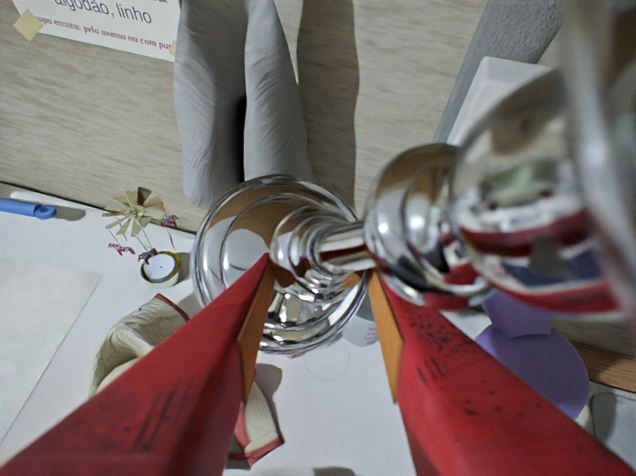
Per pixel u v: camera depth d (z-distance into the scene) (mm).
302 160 332
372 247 69
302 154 329
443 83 285
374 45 277
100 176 513
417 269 66
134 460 62
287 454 373
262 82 251
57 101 416
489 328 303
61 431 68
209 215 222
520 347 282
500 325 290
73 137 460
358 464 372
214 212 221
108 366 381
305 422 392
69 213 537
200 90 256
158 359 89
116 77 365
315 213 158
